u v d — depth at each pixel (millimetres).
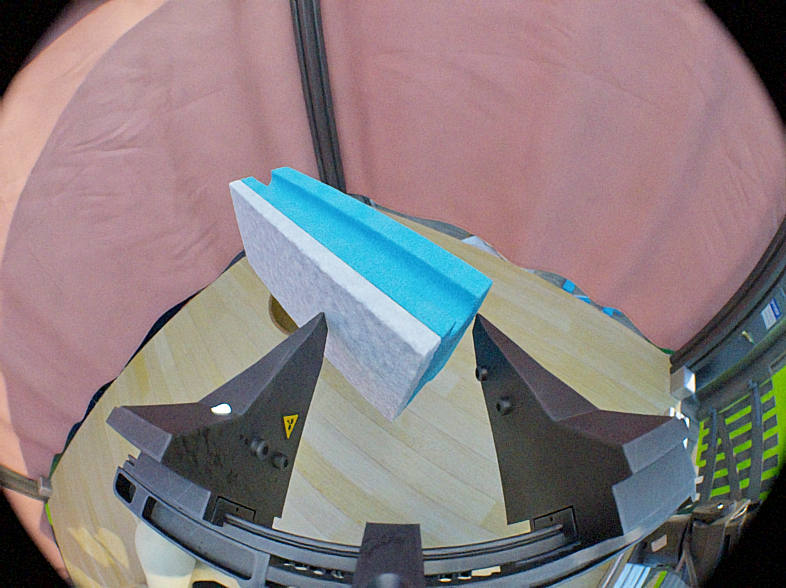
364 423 245
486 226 410
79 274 176
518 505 50
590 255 302
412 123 345
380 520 173
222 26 166
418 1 174
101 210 187
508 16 145
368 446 227
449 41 215
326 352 127
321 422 246
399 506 183
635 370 233
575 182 244
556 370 261
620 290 278
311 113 387
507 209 351
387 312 71
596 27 82
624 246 239
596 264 298
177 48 144
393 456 219
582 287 338
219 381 277
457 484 193
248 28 206
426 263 91
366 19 230
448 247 424
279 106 356
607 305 309
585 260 314
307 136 435
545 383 56
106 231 209
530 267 375
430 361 78
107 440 179
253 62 262
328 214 121
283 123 385
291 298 128
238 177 368
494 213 380
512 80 215
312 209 128
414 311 73
